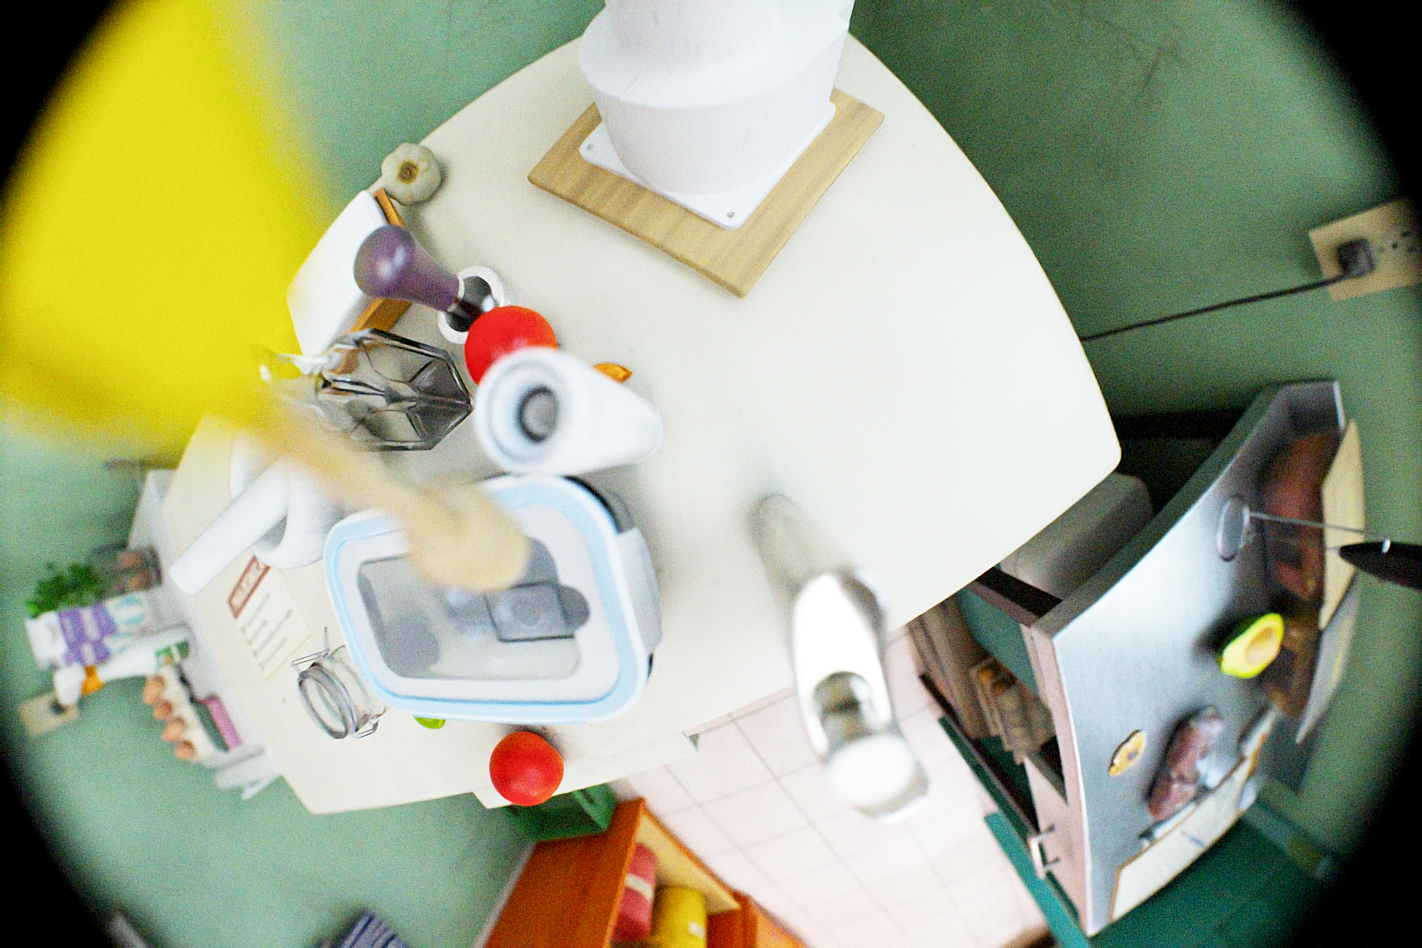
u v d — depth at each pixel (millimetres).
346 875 514
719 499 228
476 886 792
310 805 301
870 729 75
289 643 272
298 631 268
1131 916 244
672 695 240
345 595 169
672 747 264
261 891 317
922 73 415
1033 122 324
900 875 1152
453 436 239
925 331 213
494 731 254
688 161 170
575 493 152
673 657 238
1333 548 93
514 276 228
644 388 227
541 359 95
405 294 160
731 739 1146
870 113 192
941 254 208
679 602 235
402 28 191
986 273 206
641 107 134
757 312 219
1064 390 207
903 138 202
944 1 285
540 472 99
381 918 499
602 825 1029
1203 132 146
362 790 282
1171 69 134
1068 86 246
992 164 434
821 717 87
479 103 221
